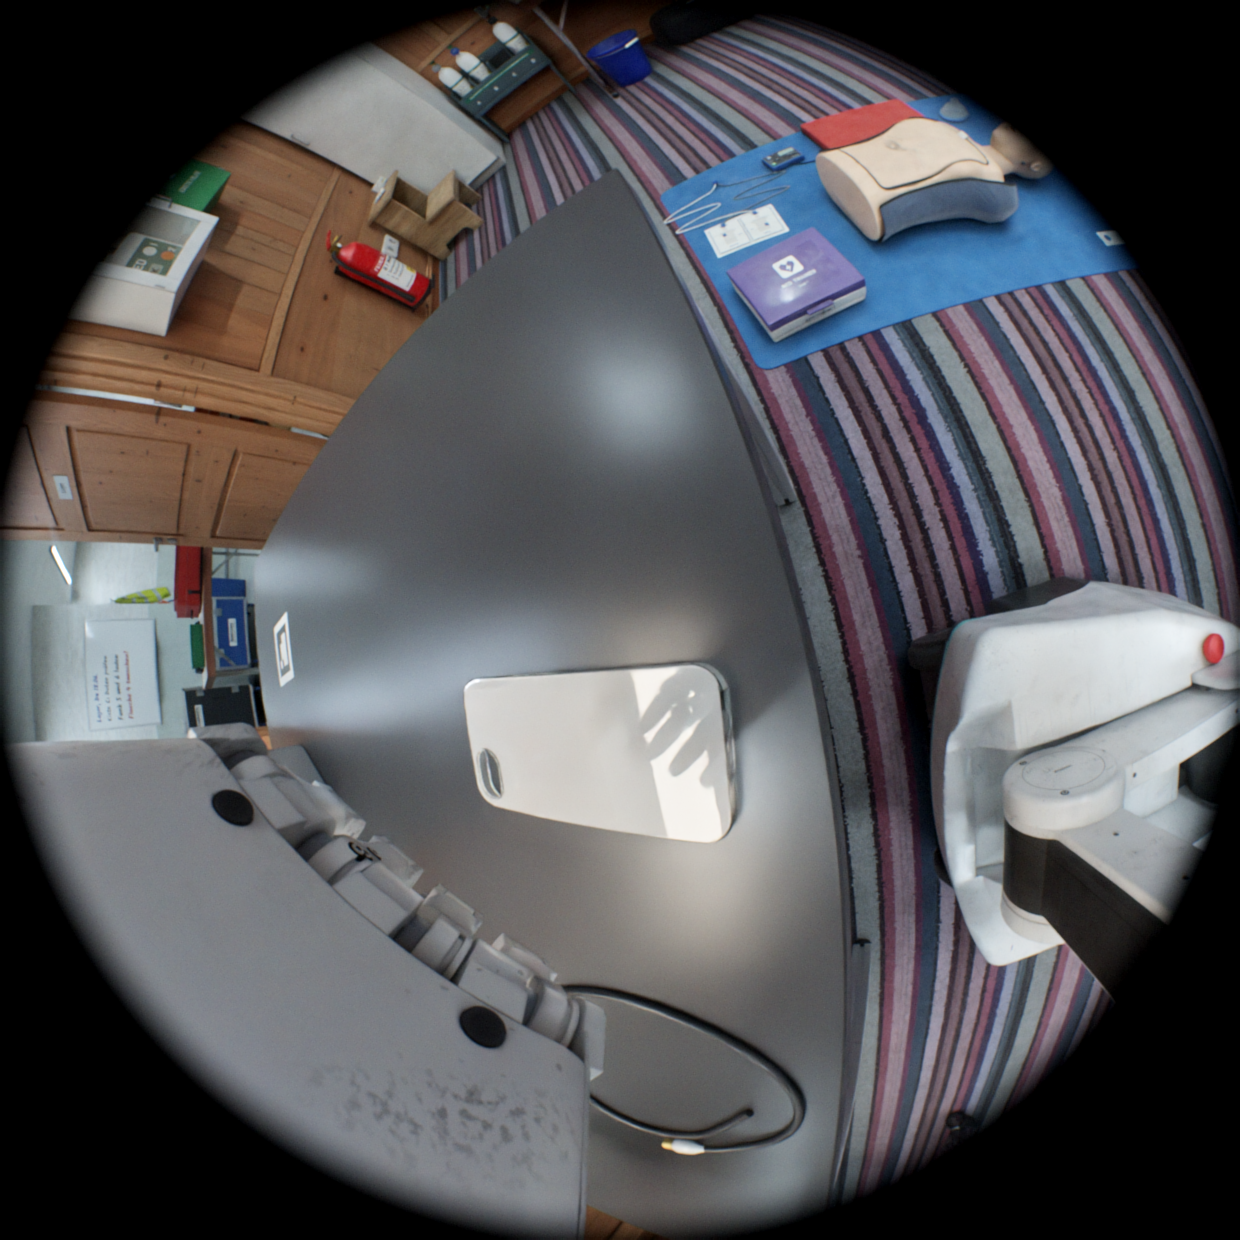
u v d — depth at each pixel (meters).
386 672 0.288
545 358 0.200
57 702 1.634
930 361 0.656
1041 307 0.474
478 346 0.231
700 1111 0.153
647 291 0.166
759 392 0.875
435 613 0.250
